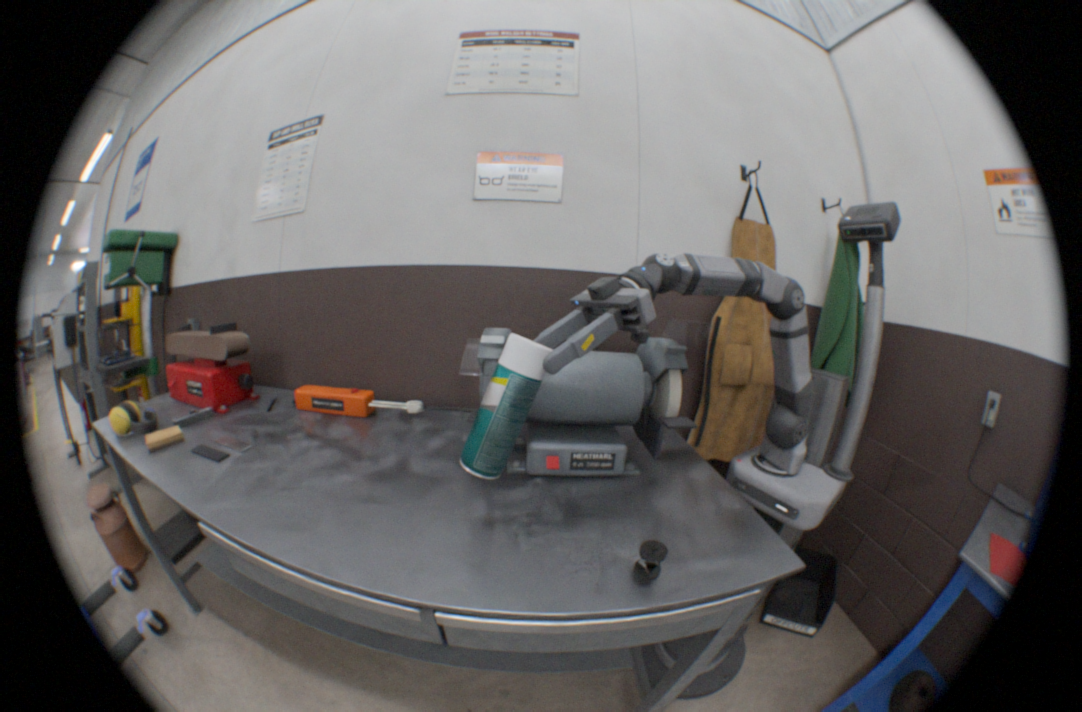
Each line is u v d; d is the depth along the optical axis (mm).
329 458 568
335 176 811
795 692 423
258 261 849
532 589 328
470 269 889
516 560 378
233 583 600
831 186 835
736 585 305
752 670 614
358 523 400
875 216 370
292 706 339
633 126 810
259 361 919
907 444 671
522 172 835
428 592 302
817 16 533
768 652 671
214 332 637
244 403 750
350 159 802
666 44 732
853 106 698
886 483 740
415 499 490
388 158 810
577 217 868
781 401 596
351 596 281
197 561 586
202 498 311
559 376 579
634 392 580
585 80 774
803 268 902
